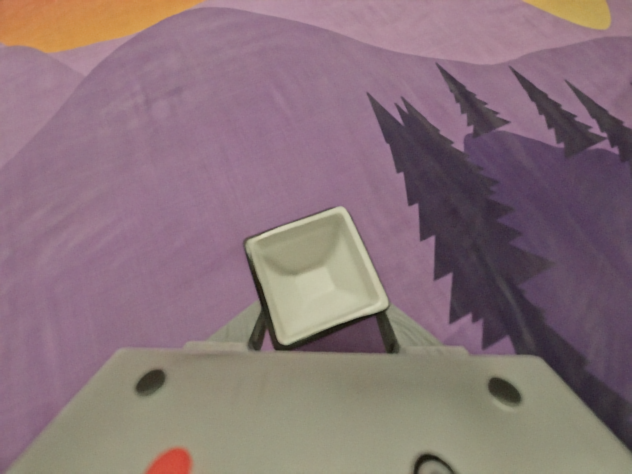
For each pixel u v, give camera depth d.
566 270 0.166
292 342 0.082
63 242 0.166
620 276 0.165
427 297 0.159
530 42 0.236
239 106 0.205
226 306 0.155
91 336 0.148
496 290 0.161
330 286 0.124
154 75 0.214
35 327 0.149
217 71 0.216
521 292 0.161
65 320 0.151
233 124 0.199
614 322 0.156
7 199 0.175
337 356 0.055
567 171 0.191
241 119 0.200
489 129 0.202
